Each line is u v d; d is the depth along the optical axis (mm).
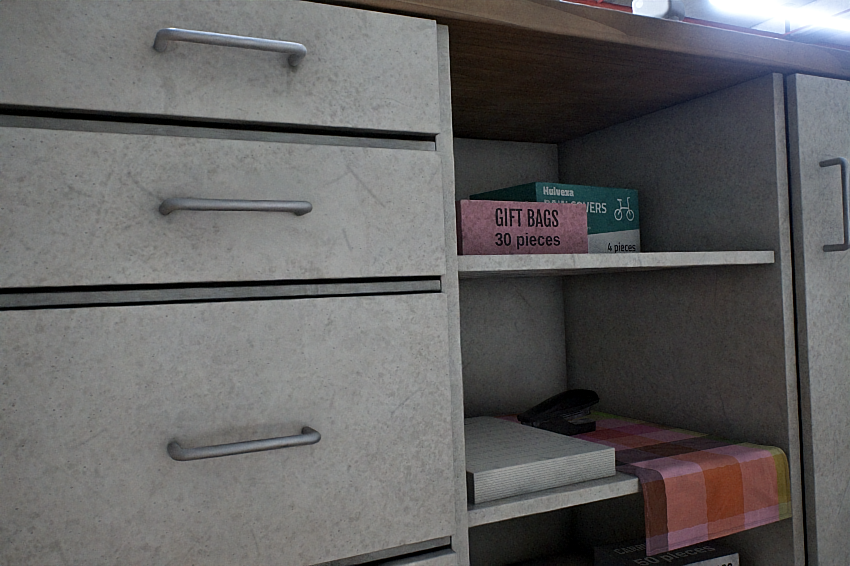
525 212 899
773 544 1019
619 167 1284
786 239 1000
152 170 619
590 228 1139
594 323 1359
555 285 1437
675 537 896
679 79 1018
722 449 1011
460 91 1036
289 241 671
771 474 973
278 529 658
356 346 697
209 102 642
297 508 667
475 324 1354
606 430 1173
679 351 1168
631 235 1197
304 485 670
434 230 738
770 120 1003
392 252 716
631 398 1273
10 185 572
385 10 727
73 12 596
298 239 674
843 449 1013
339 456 686
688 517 906
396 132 730
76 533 586
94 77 601
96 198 599
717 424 1102
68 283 588
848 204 973
